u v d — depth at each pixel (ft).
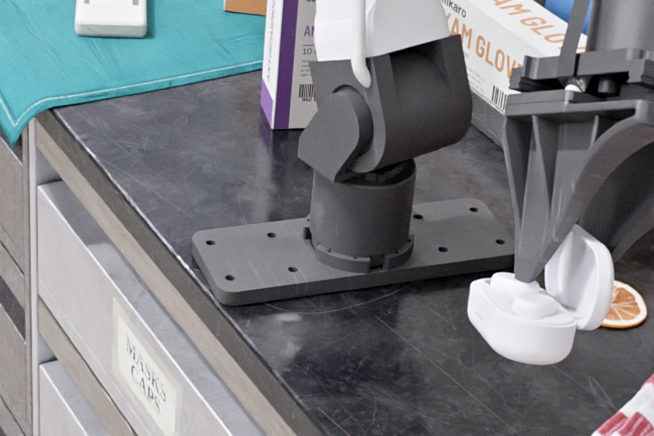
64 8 4.285
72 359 4.263
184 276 3.298
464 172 3.712
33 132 4.171
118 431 4.054
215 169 3.636
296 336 3.115
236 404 3.523
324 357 3.065
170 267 3.354
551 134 2.458
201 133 3.773
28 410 4.701
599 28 2.400
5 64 3.984
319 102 3.146
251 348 3.080
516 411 2.969
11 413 4.898
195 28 4.243
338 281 3.243
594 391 3.040
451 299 3.265
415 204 3.505
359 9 2.948
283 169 3.659
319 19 3.099
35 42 4.093
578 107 2.346
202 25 4.262
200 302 3.251
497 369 3.075
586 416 2.973
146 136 3.740
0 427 5.186
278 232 3.365
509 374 3.064
